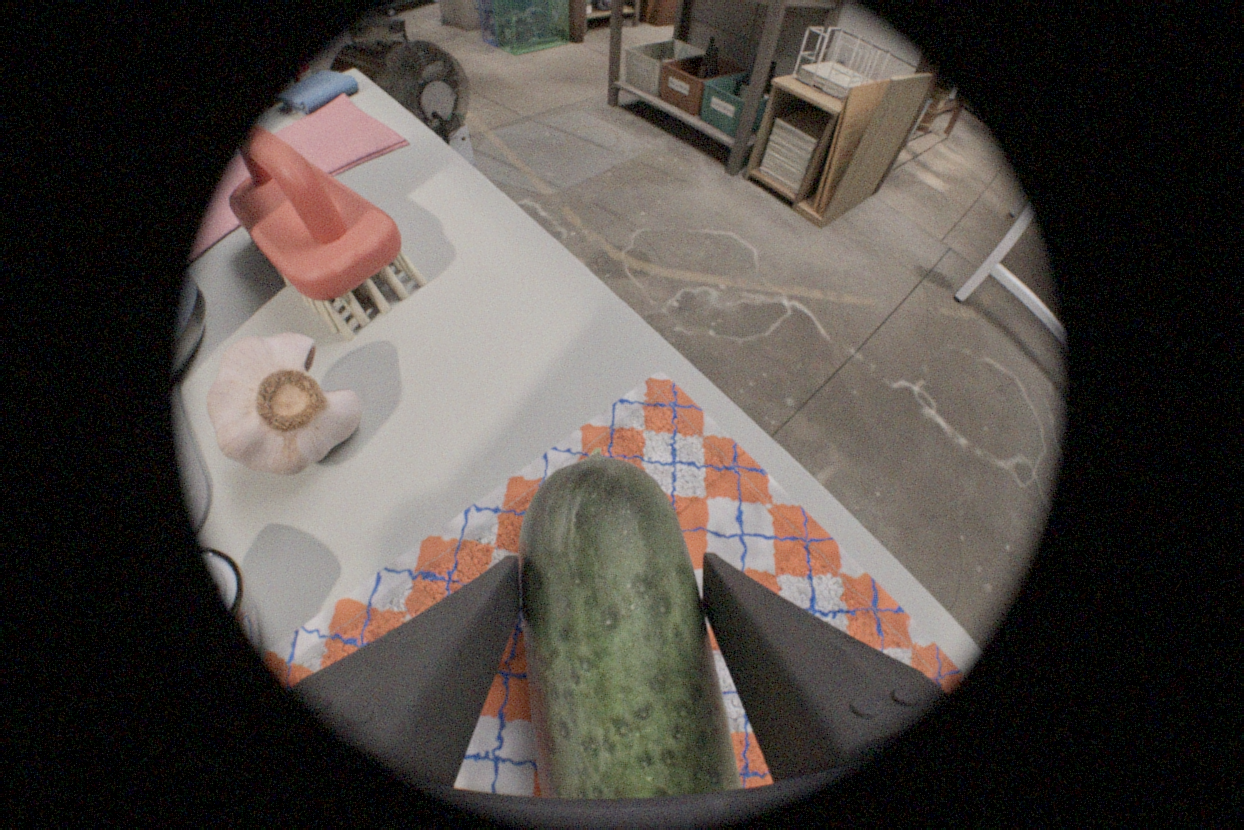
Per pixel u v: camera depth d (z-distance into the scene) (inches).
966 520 37.90
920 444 42.50
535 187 63.29
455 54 98.04
